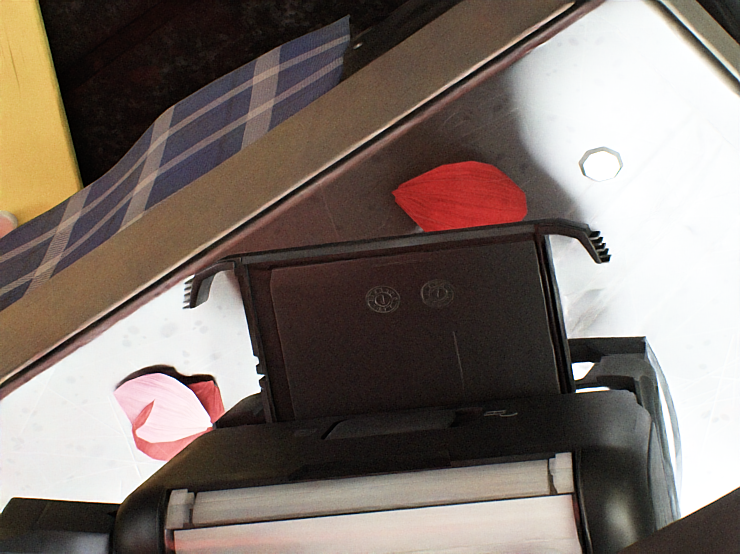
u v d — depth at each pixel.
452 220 0.389
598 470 0.254
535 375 0.303
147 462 0.414
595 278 0.395
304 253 0.305
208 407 0.407
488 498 0.256
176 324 0.402
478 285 0.302
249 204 0.403
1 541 0.259
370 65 0.447
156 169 0.703
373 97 0.416
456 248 0.301
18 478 0.416
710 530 0.120
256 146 0.451
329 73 0.676
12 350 0.428
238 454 0.282
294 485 0.263
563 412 0.283
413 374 0.305
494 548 0.256
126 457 0.414
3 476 0.416
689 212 0.389
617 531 0.251
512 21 0.394
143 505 0.264
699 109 0.381
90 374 0.407
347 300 0.305
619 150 0.385
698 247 0.392
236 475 0.268
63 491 0.417
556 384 0.302
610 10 0.375
